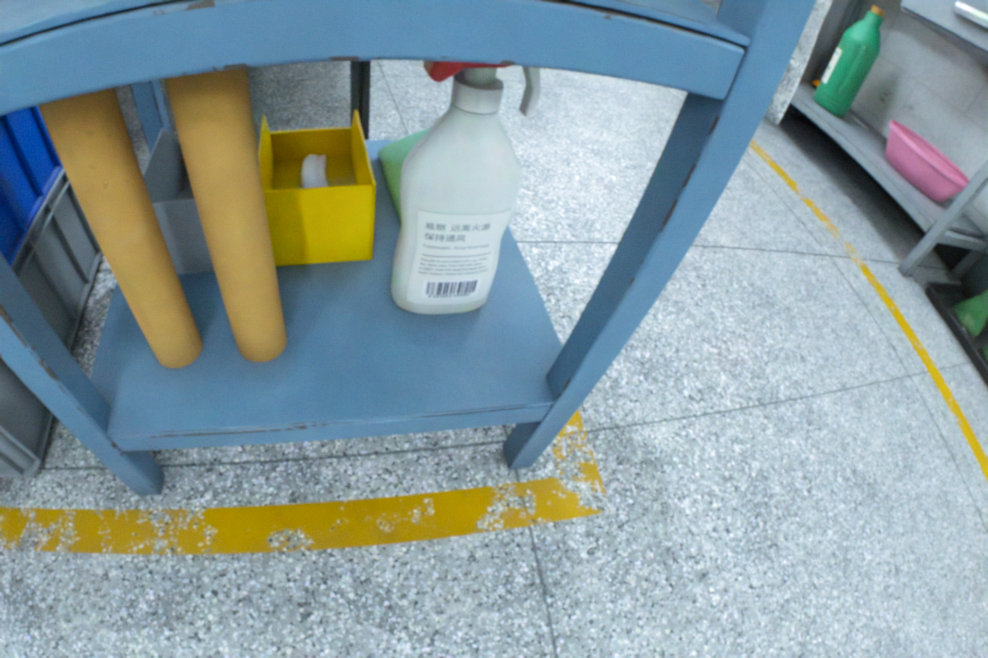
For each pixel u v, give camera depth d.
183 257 0.448
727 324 0.611
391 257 0.475
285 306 0.439
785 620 0.364
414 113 0.953
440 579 0.432
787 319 0.619
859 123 0.900
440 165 0.307
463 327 0.423
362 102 0.787
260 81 1.075
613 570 0.425
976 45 0.369
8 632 0.388
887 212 0.892
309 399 0.383
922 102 0.719
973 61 0.514
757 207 0.809
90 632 0.397
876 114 0.908
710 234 0.738
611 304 0.283
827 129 0.861
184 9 0.128
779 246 0.733
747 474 0.472
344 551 0.450
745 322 0.614
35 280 0.514
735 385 0.547
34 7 0.142
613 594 0.410
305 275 0.462
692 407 0.530
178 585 0.429
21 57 0.129
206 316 0.435
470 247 0.366
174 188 0.525
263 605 0.420
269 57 0.147
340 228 0.437
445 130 0.296
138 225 0.283
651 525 0.448
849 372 0.553
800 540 0.414
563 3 0.131
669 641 0.375
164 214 0.403
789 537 0.419
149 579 0.431
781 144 1.040
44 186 0.531
